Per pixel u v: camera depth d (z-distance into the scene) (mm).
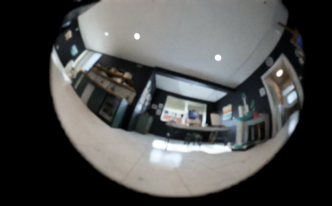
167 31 1989
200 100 4673
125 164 227
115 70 2495
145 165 359
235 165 265
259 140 687
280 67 1473
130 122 1812
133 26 1945
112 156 236
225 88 3168
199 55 2407
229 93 3285
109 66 2576
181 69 3056
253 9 824
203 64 2647
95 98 1362
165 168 398
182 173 317
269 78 2009
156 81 4119
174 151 1166
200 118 2237
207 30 1747
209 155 936
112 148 387
